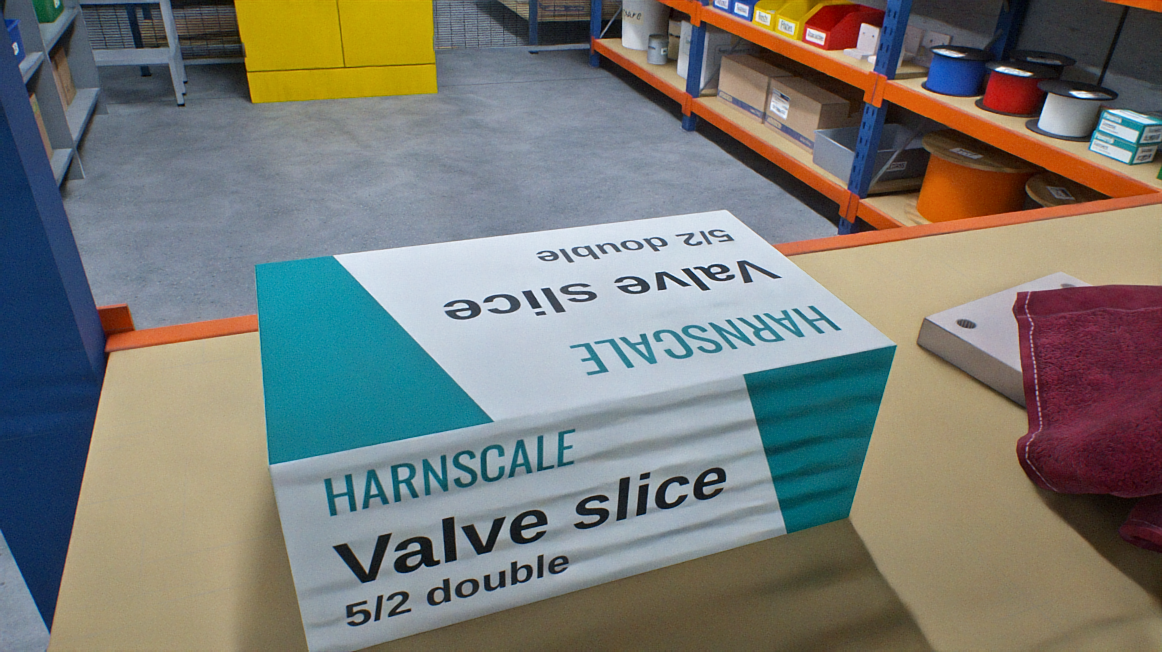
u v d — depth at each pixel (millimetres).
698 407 256
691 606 277
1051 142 2087
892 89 2543
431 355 256
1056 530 316
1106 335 375
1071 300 394
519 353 260
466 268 308
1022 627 276
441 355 257
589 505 261
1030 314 399
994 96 2305
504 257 317
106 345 398
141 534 294
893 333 439
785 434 277
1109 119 1983
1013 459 352
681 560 292
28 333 355
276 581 279
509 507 248
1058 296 398
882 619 276
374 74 4073
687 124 3841
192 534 295
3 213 328
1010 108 2286
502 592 267
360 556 237
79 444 390
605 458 252
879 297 474
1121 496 310
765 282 309
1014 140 2151
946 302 472
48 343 360
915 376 404
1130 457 302
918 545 306
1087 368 367
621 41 4738
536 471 245
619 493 263
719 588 284
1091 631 276
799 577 290
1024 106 2277
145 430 343
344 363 251
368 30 3959
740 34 3299
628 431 250
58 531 409
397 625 257
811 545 304
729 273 314
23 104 336
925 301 472
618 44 4667
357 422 226
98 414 351
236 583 277
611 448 251
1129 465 302
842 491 306
